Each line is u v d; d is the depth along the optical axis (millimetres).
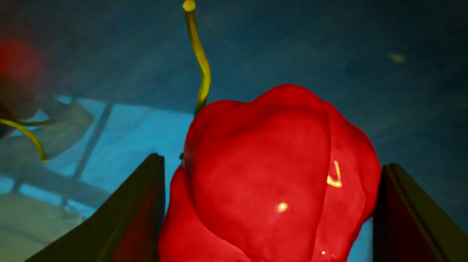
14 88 187
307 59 149
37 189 236
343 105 159
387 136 165
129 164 206
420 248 82
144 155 200
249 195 79
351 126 103
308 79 155
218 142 85
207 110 95
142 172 99
